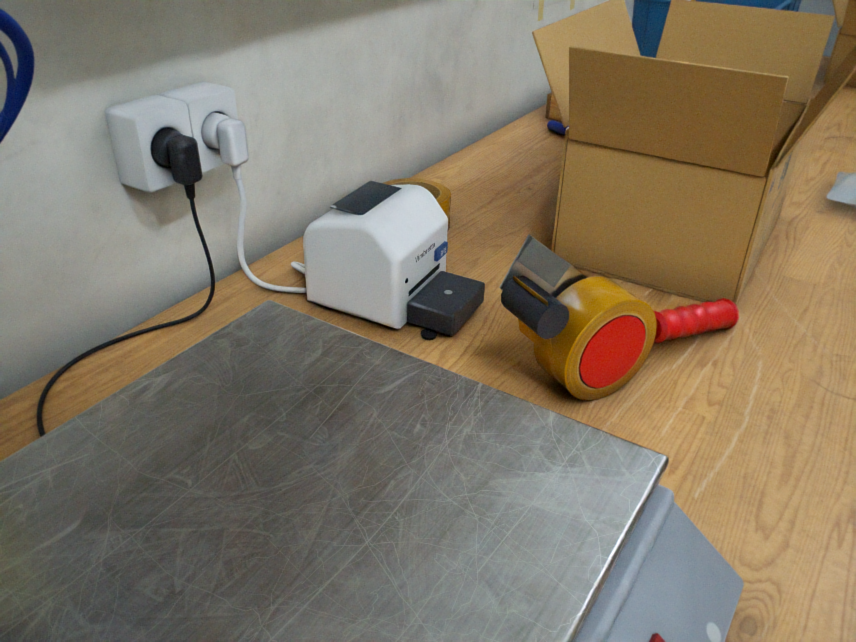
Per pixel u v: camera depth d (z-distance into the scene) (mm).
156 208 769
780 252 937
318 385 540
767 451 622
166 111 692
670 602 438
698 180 768
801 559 527
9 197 633
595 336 626
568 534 426
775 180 780
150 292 796
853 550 534
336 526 428
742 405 674
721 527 550
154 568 401
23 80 345
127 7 672
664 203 798
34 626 370
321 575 399
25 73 340
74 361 706
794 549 534
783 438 636
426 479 462
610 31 954
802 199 1084
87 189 694
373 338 754
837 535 546
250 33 803
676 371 716
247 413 512
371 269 732
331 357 570
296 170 935
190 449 480
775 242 961
